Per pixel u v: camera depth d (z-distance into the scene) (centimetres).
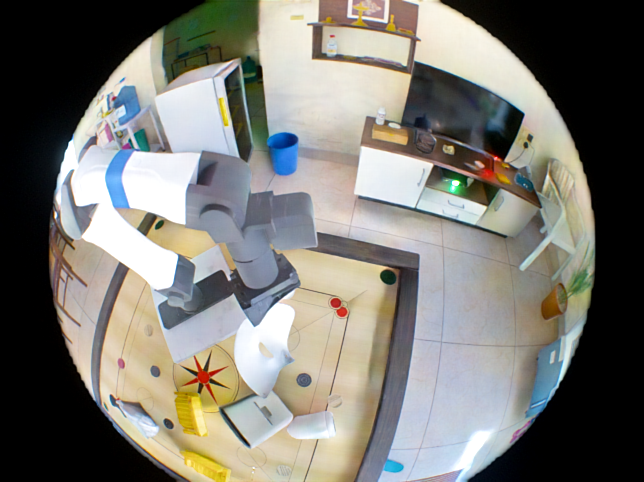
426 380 100.2
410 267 56.8
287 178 169.8
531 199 106.8
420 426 86.6
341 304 53.4
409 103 107.2
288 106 146.7
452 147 116.1
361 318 51.8
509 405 82.8
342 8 75.7
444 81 88.3
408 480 66.6
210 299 50.0
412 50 81.6
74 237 18.7
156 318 48.7
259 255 30.7
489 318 116.4
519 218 122.6
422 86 95.8
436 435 82.3
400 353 45.7
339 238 60.4
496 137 102.1
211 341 45.9
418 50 90.8
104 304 46.4
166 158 20.1
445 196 132.0
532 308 117.4
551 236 100.9
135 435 27.5
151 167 18.7
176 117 108.0
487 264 136.4
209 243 60.9
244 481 28.8
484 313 118.3
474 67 84.1
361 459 34.3
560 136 77.4
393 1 61.2
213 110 110.7
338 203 158.0
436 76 87.6
